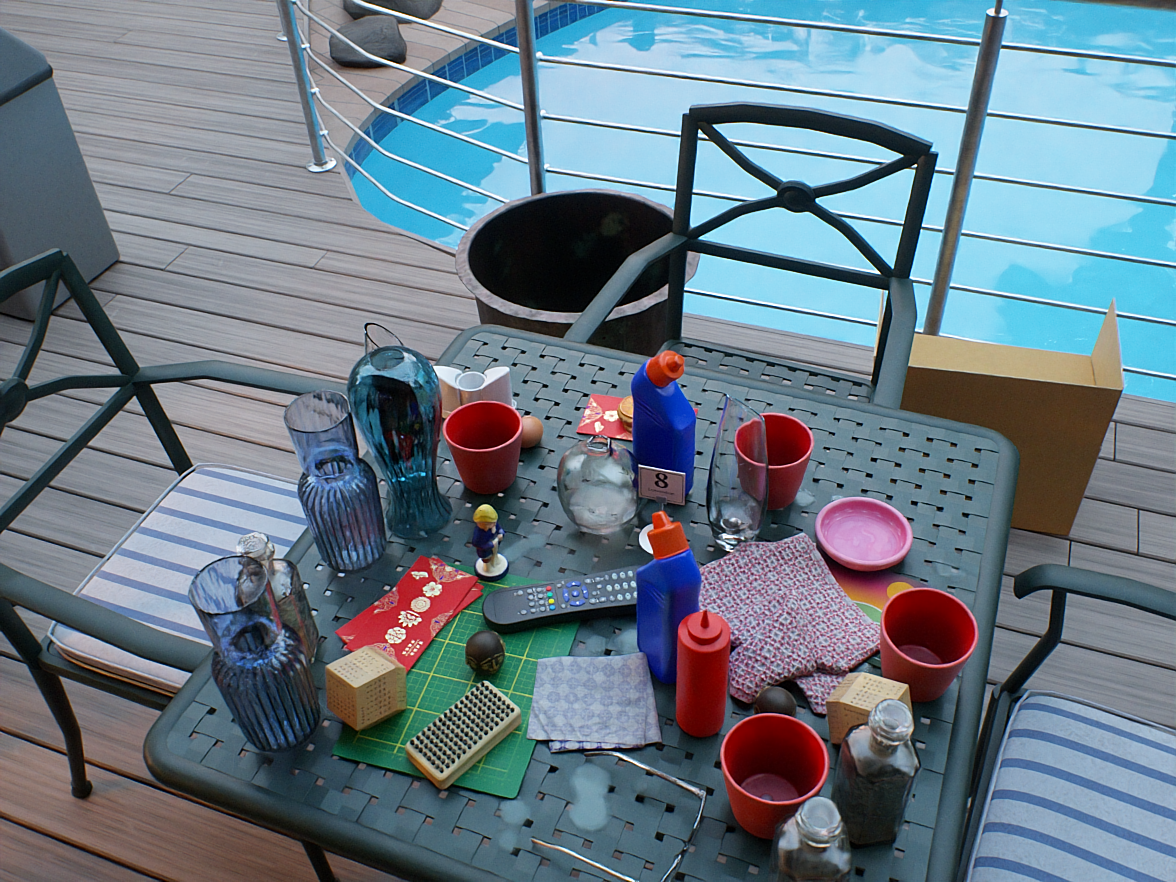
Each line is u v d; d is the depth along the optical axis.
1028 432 2.248
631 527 1.485
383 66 4.482
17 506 1.678
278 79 4.333
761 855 1.135
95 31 4.782
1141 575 2.316
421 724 1.261
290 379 1.846
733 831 1.181
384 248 3.379
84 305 1.799
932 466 1.550
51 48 4.660
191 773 1.228
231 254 3.387
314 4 5.051
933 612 1.271
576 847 1.148
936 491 1.515
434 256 3.335
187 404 2.853
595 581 1.380
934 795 1.177
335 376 2.923
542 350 1.781
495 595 1.371
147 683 1.667
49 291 1.738
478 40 2.759
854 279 2.055
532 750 1.230
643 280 2.865
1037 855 1.381
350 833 1.168
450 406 1.645
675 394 1.415
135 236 3.487
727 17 2.431
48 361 3.013
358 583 1.429
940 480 1.529
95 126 4.085
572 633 1.350
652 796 1.188
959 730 1.233
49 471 1.730
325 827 1.174
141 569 1.796
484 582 1.416
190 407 2.843
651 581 1.197
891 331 1.878
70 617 1.478
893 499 1.506
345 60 4.444
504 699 1.255
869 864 1.123
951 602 1.250
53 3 5.060
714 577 1.374
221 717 1.284
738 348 2.948
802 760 1.158
